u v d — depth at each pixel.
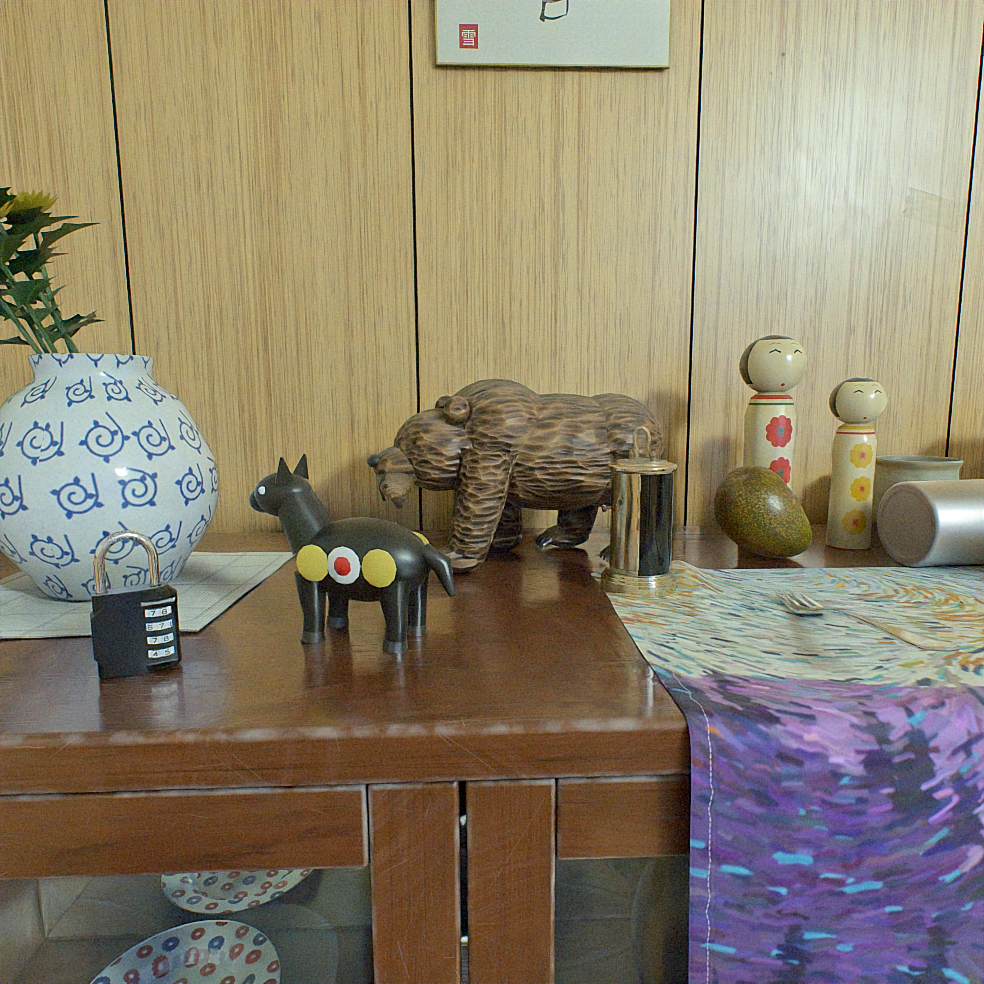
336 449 0.768
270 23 0.703
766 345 0.631
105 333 0.739
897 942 0.321
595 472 0.578
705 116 0.734
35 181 0.715
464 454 0.550
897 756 0.309
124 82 0.705
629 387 0.772
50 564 0.458
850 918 0.319
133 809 0.311
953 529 0.543
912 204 0.757
